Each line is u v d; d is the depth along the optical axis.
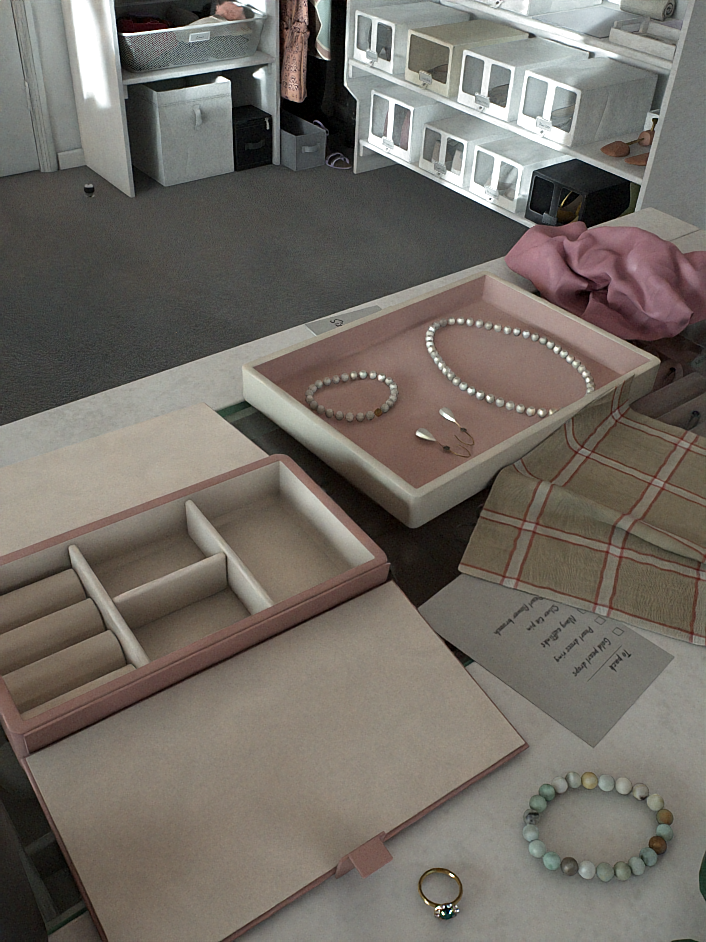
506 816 0.427
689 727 0.472
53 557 0.507
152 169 3.348
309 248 2.977
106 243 2.930
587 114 2.563
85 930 0.377
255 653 0.467
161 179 3.319
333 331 0.710
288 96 3.282
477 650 0.504
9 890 0.314
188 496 0.543
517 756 0.453
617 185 2.771
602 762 0.453
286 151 3.500
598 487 0.621
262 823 0.406
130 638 0.458
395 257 2.957
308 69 3.616
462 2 2.703
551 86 2.571
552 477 0.627
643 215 0.998
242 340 2.505
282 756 0.429
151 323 2.552
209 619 0.507
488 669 0.494
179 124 3.221
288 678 0.459
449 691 0.466
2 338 2.450
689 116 2.378
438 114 3.221
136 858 0.388
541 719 0.471
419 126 3.195
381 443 0.640
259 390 0.657
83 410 0.662
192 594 0.510
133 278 2.754
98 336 2.483
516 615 0.526
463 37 2.916
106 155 3.256
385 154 3.338
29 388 2.274
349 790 0.422
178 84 3.493
